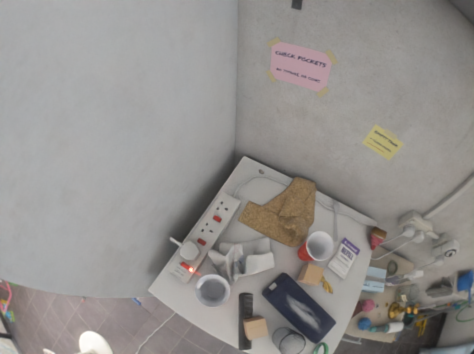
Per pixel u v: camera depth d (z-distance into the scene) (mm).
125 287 437
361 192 540
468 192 207
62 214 203
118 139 258
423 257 495
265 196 614
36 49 89
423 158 307
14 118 100
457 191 239
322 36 294
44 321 831
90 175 234
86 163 220
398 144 345
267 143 647
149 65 241
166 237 558
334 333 342
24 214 140
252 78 483
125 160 290
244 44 411
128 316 1084
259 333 339
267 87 480
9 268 110
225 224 529
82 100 175
